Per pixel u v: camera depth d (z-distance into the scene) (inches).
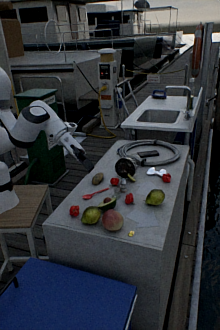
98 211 41.97
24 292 37.93
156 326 44.82
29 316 34.72
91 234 40.87
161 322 50.02
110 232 41.04
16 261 73.06
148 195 46.28
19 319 34.44
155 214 44.44
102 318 33.96
